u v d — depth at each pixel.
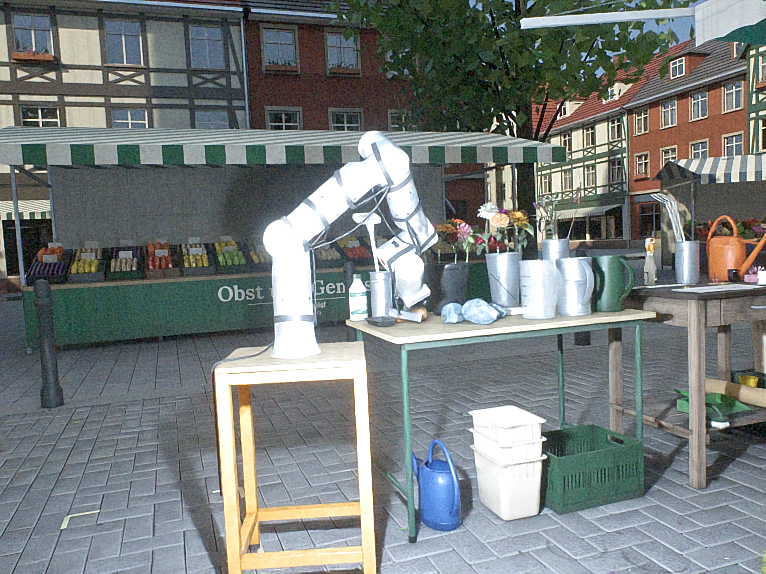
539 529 2.240
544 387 4.327
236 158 6.703
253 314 7.749
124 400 4.549
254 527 2.114
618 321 2.397
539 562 2.013
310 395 4.432
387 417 3.770
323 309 8.036
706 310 2.484
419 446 3.210
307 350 1.927
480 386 4.461
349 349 2.012
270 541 2.243
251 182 10.121
